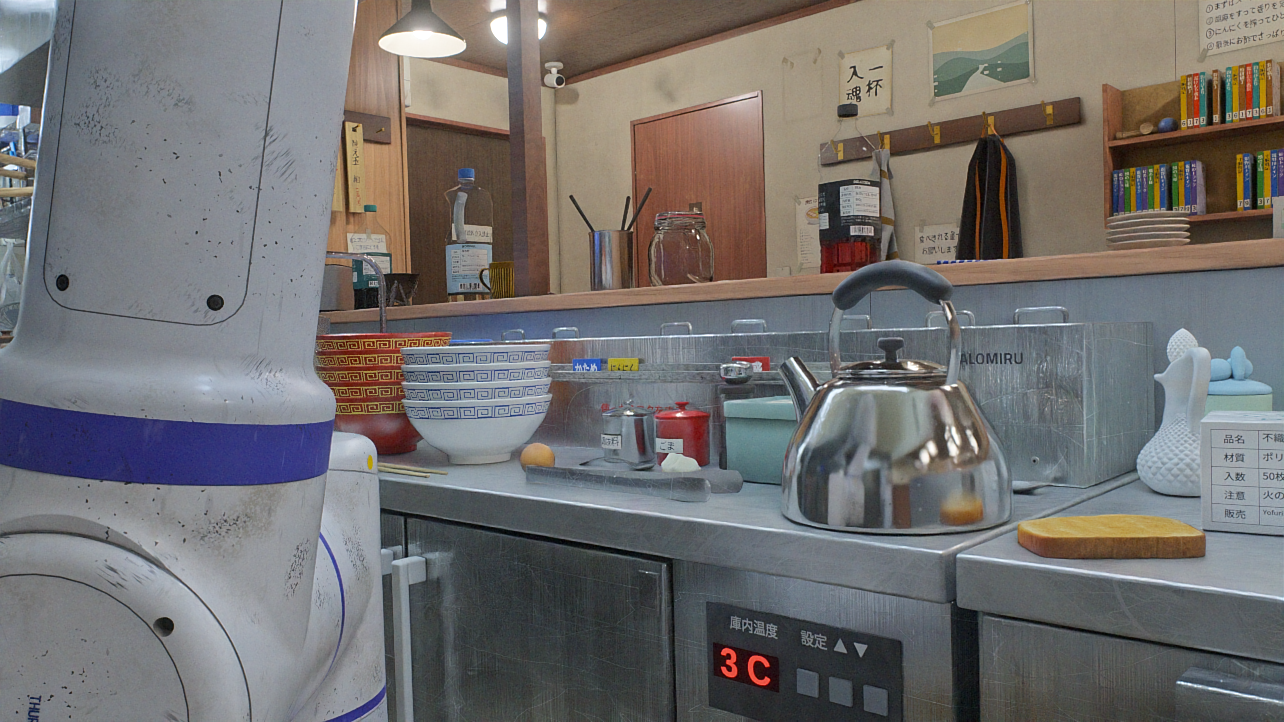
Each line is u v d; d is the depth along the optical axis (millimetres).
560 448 1477
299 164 451
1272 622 574
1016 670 689
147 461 407
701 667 886
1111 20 3345
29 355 418
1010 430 1019
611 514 942
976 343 1040
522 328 1921
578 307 1784
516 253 1918
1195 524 784
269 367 450
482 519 1078
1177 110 3212
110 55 412
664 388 1342
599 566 960
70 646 393
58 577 392
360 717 628
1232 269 1107
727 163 4478
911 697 745
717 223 4531
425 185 4712
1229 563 654
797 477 830
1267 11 3033
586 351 1443
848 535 780
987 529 788
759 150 4348
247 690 418
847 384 828
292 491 456
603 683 963
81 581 393
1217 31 3127
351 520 623
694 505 940
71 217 416
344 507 618
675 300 1625
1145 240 1265
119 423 403
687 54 4612
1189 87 3073
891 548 741
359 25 3343
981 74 3654
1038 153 3529
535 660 1031
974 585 697
